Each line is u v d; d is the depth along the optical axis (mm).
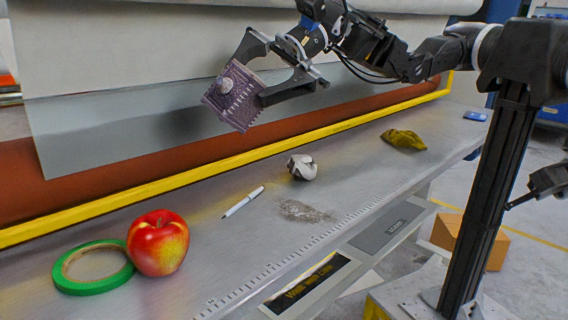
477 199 870
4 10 528
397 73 707
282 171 819
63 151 553
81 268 499
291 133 929
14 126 1810
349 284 1240
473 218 887
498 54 750
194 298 461
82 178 567
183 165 711
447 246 1954
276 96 562
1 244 471
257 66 776
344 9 596
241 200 669
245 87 530
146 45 575
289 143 844
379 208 696
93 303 445
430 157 948
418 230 1895
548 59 675
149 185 613
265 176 791
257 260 536
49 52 483
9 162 507
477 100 1488
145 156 636
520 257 2100
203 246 558
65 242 547
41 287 463
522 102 748
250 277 502
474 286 958
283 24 766
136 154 624
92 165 575
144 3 538
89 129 602
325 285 1220
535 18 706
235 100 532
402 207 1731
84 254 520
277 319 1079
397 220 1623
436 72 782
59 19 472
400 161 912
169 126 677
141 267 465
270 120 845
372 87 1161
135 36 555
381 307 1059
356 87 1105
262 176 790
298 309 1118
